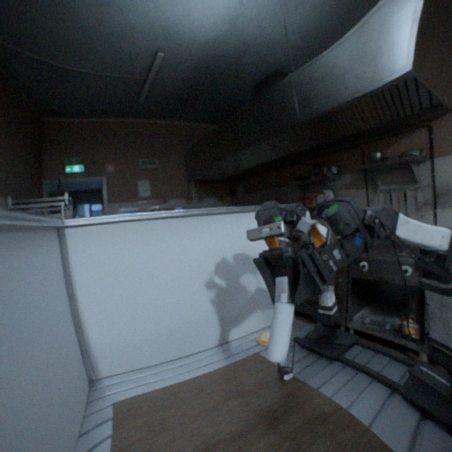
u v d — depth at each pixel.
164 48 2.067
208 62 2.426
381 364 0.641
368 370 0.603
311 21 1.827
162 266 0.837
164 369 0.779
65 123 3.082
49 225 0.501
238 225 1.007
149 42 1.945
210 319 0.936
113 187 3.553
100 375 0.697
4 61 2.049
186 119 4.143
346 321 1.947
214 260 0.947
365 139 2.219
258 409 0.545
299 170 3.186
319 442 0.431
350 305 1.898
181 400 0.602
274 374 0.703
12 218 0.262
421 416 0.488
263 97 2.151
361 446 0.423
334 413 0.493
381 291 2.153
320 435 0.445
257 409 0.545
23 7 1.634
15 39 1.845
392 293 2.036
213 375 0.732
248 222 1.034
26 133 2.354
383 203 2.146
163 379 0.723
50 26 1.721
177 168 4.128
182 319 0.873
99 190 8.957
